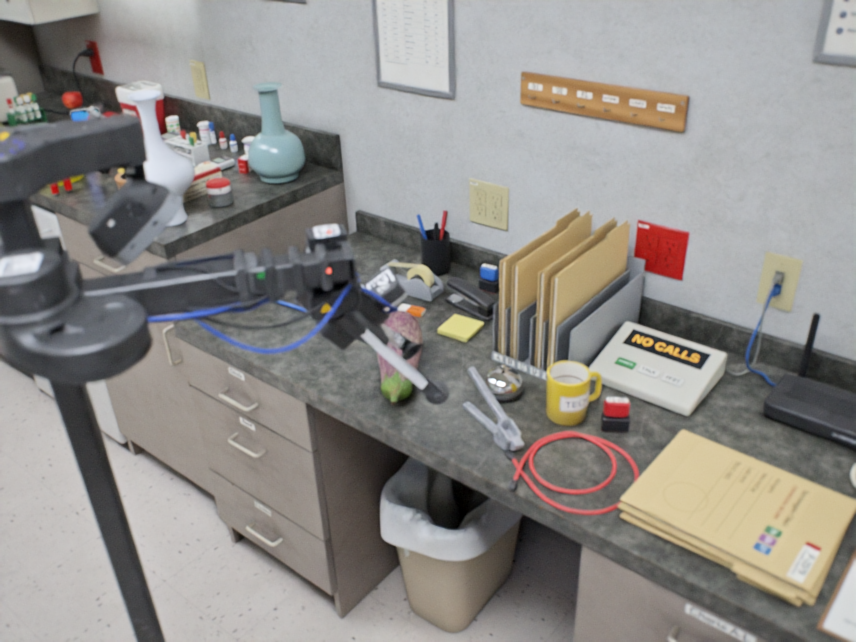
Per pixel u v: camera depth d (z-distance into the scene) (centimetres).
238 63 235.3
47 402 290.1
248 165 225.1
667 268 172.8
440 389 124.4
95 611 209.1
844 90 137.0
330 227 108.1
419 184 209.6
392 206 219.5
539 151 181.6
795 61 140.0
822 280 153.2
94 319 90.7
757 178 152.8
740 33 143.8
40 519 238.9
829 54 135.3
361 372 168.4
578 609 138.6
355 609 206.7
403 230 217.8
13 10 257.4
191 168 191.2
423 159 205.0
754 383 160.2
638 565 124.1
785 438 145.4
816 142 143.4
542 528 228.7
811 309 156.9
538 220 190.0
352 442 184.4
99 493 114.7
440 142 199.0
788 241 154.1
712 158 156.7
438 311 189.1
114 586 216.0
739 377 162.1
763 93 145.6
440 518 201.7
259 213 206.4
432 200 209.0
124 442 261.9
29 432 275.3
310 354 175.1
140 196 101.6
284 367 171.0
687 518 126.0
